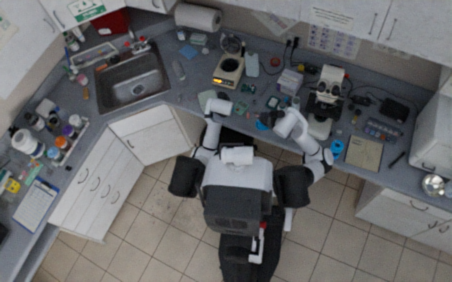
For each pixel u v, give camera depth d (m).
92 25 2.097
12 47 1.513
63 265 2.516
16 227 1.742
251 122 1.832
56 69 2.152
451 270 2.076
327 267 2.246
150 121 2.164
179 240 2.493
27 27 1.550
